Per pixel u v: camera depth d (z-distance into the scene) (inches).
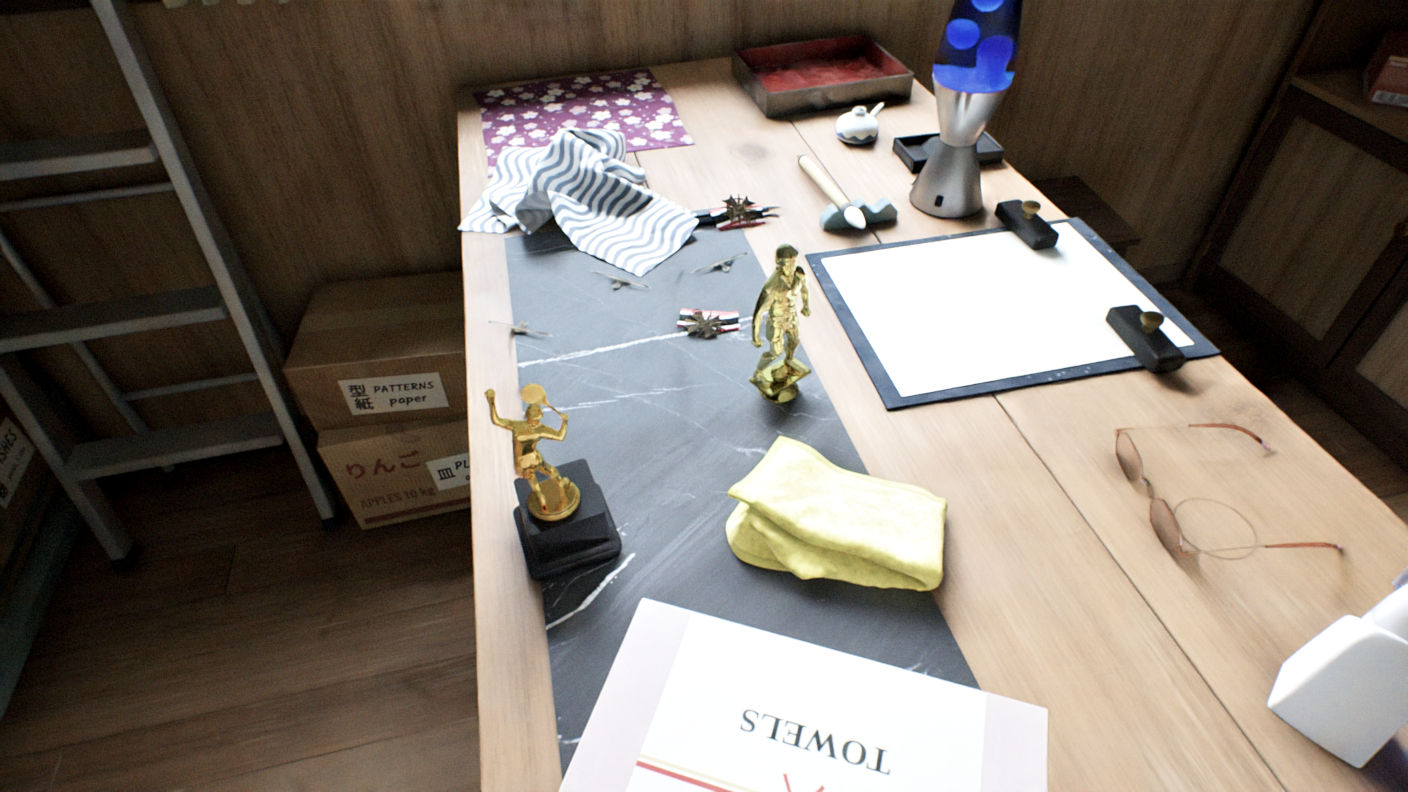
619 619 22.77
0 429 54.61
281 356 59.48
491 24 49.39
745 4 52.35
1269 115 68.08
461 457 58.10
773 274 25.62
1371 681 18.52
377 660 52.89
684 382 30.04
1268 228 70.48
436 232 58.15
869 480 26.01
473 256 36.64
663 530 25.03
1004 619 22.62
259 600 56.40
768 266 35.62
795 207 39.30
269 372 52.69
